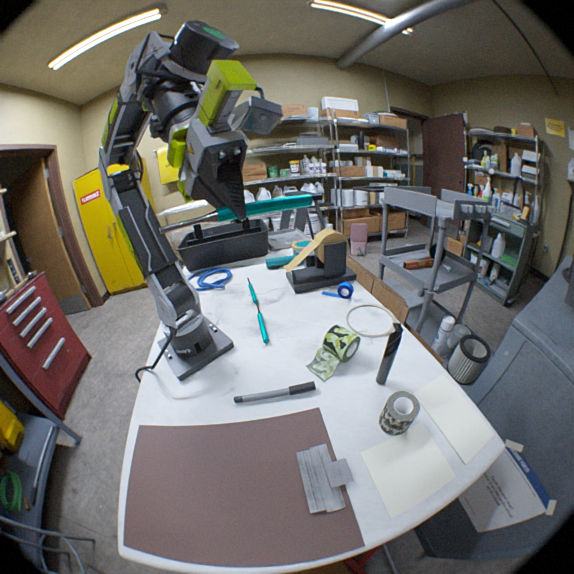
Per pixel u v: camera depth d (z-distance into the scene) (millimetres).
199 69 123
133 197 318
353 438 244
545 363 123
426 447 197
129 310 2038
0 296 621
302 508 164
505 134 1160
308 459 219
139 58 104
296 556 103
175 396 336
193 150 147
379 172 2407
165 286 344
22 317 671
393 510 134
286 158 2539
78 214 1819
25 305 730
